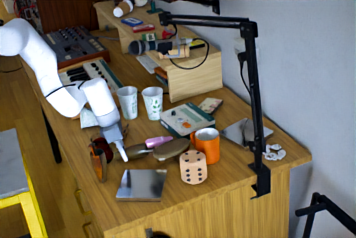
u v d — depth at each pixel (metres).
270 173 1.576
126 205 1.496
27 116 3.579
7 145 1.876
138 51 1.689
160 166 1.650
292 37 1.593
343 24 1.356
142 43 1.692
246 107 1.930
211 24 1.489
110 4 2.668
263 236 1.821
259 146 1.524
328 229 1.725
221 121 1.859
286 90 1.716
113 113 1.592
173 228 1.613
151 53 2.048
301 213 1.428
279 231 1.848
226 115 1.892
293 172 1.833
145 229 1.564
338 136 1.520
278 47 1.684
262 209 1.755
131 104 1.894
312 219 1.551
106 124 1.599
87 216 1.870
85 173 1.655
